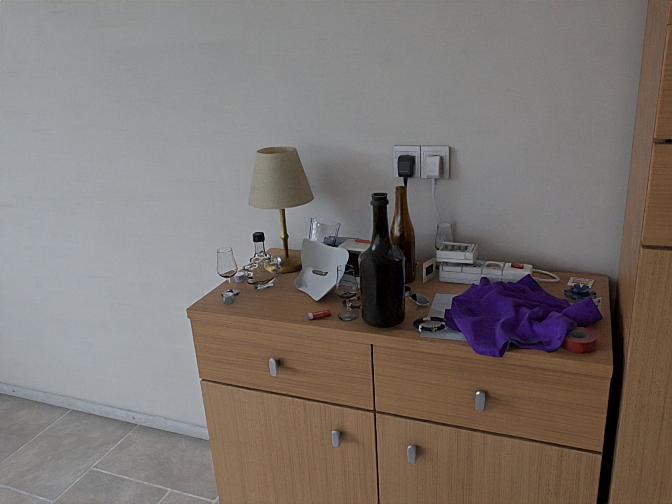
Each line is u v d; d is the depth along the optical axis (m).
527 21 1.308
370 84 1.487
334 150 1.584
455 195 1.503
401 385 1.242
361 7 1.431
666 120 0.898
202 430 2.133
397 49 1.433
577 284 1.324
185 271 1.923
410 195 1.548
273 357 1.346
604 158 1.344
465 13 1.349
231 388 1.428
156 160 1.815
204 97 1.677
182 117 1.727
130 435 2.197
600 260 1.424
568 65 1.307
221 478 1.552
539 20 1.299
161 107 1.743
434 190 1.492
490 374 1.155
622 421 1.087
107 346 2.188
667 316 0.994
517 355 1.114
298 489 1.460
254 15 1.539
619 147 1.325
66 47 1.796
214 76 1.643
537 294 1.336
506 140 1.411
